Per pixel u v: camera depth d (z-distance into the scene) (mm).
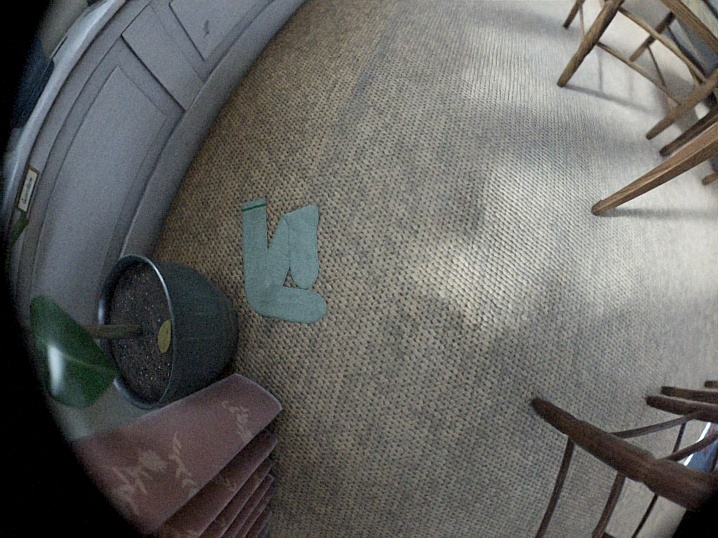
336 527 314
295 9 777
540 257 532
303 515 318
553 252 537
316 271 498
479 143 618
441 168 589
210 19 465
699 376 415
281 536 284
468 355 461
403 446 396
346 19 763
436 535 317
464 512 341
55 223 192
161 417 179
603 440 219
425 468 381
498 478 371
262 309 465
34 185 133
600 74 762
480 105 659
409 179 576
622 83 764
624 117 700
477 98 666
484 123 639
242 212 527
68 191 221
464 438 405
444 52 722
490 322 484
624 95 740
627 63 523
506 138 628
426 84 672
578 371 450
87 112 235
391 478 370
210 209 528
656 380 429
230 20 531
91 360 90
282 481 346
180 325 263
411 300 492
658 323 481
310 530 303
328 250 515
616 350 463
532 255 532
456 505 348
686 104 486
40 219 155
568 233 553
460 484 368
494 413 423
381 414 417
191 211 522
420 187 571
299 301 476
